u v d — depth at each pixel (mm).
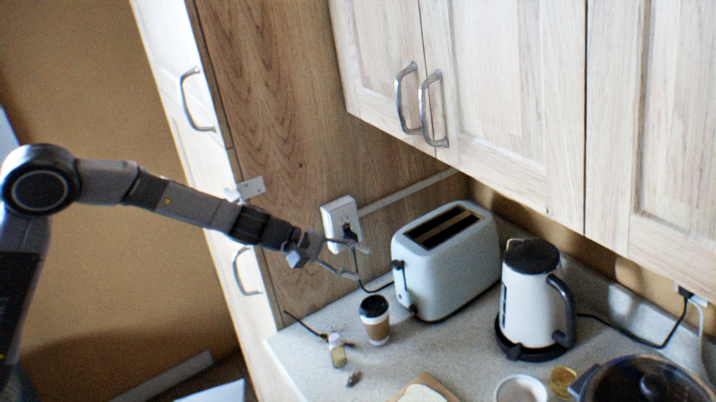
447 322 1286
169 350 2243
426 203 1501
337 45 1186
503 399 1058
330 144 1257
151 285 2128
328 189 1285
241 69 1082
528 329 1146
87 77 1818
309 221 1274
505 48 769
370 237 1405
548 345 1162
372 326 1197
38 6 1688
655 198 651
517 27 737
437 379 1138
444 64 895
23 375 1802
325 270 1340
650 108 621
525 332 1151
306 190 1248
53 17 1719
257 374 1823
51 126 1788
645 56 602
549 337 1155
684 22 549
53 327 1944
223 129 1091
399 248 1265
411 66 961
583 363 1152
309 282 1318
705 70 548
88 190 735
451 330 1262
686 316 1109
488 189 1516
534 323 1140
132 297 2094
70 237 1906
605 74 645
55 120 1791
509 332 1176
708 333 1079
